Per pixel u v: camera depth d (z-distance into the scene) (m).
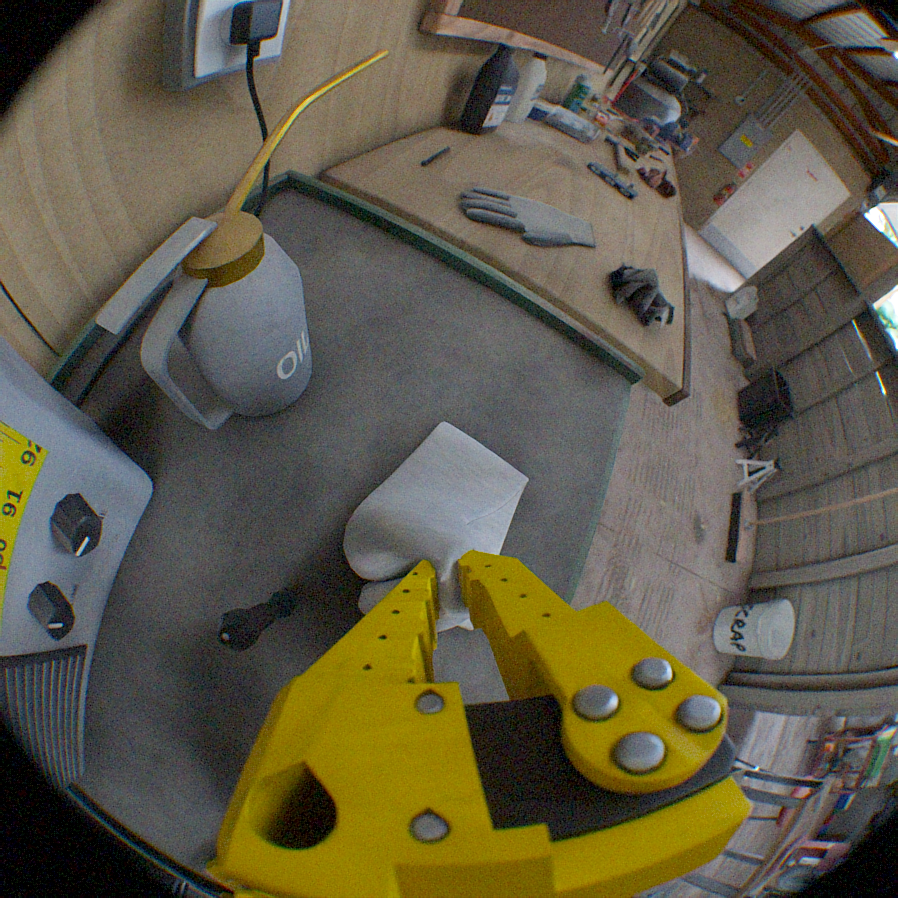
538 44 0.493
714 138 2.511
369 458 0.219
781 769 1.015
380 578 0.137
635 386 1.755
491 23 0.330
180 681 0.113
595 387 0.317
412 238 0.305
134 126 0.100
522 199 0.463
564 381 0.305
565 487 0.262
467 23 0.290
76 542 0.070
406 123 0.457
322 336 0.240
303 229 0.274
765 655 0.999
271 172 0.296
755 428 1.901
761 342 2.486
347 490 0.206
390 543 0.121
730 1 0.943
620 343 0.422
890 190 1.379
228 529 0.168
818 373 1.727
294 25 0.143
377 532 0.136
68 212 0.090
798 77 1.253
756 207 2.882
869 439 1.158
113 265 0.170
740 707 1.049
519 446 0.262
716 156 2.677
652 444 1.633
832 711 0.577
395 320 0.268
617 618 0.050
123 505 0.119
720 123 2.322
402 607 0.073
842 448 1.339
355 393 0.233
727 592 1.452
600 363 0.333
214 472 0.176
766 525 1.668
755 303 2.541
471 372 0.274
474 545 0.125
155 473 0.158
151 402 0.171
